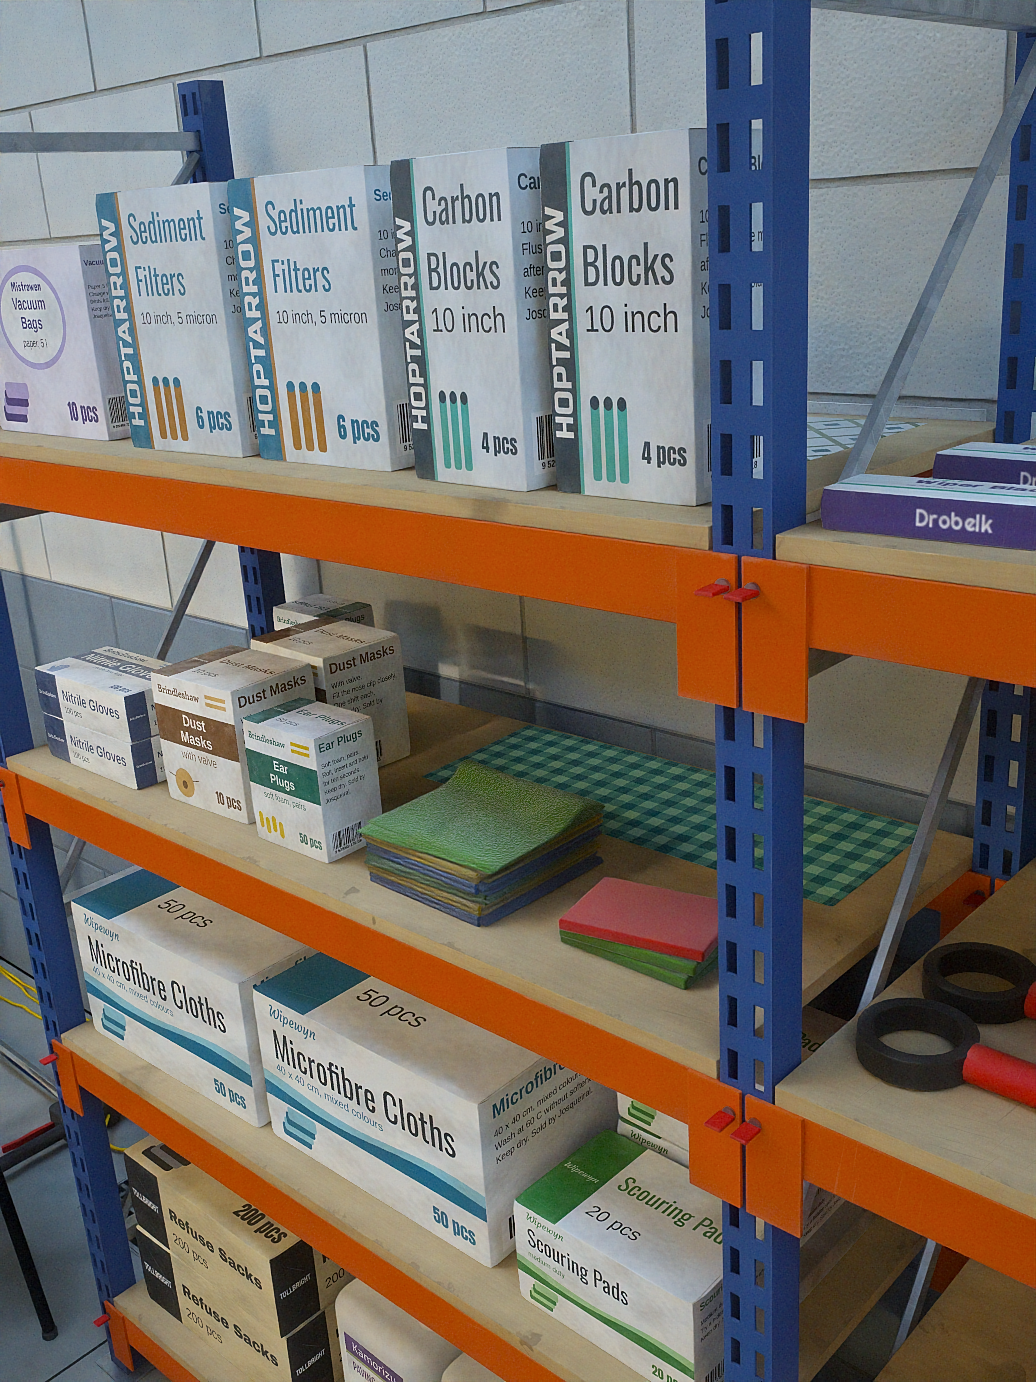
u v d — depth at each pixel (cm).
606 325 105.0
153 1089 190.6
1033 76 115.4
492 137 173.7
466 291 112.4
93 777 181.6
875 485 93.2
